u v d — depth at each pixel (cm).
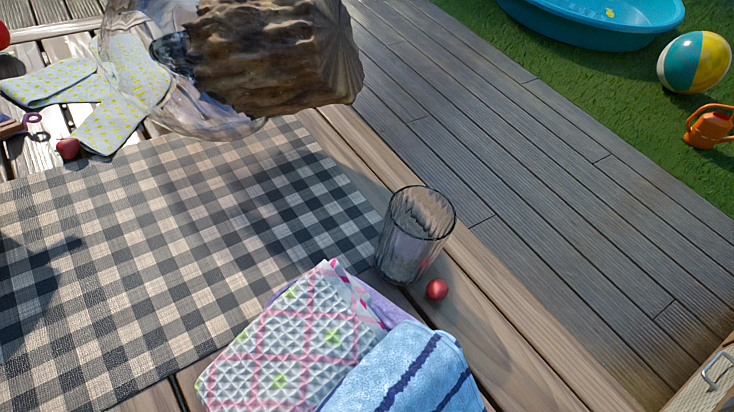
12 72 60.4
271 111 47.9
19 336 37.2
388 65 210.2
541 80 218.6
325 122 61.5
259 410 31.1
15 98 55.7
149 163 52.1
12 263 41.5
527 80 216.9
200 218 47.7
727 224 165.6
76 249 43.4
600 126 198.3
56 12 205.9
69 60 63.2
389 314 39.5
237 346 34.1
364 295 38.0
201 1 43.0
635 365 122.4
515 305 45.6
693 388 99.9
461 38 237.6
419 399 31.5
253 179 52.5
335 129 61.0
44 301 39.5
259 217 48.8
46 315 38.7
